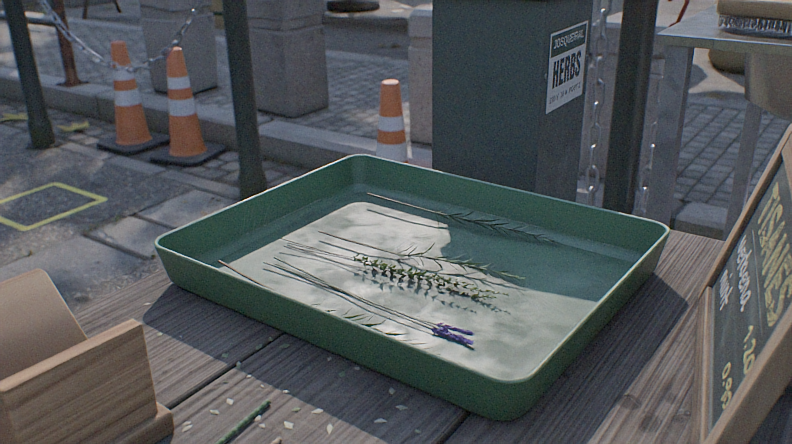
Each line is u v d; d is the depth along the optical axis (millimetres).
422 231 618
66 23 3773
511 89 713
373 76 3962
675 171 889
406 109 3362
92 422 362
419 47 2757
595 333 464
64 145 3348
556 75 719
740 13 824
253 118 2533
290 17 3086
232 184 2890
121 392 371
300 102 3252
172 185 2868
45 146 3318
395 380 438
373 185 702
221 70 4154
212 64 3705
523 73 700
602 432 394
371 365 440
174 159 3079
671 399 418
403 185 682
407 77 3928
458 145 769
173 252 519
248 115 2518
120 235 2462
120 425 376
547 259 568
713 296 482
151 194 2787
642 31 1680
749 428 327
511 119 724
